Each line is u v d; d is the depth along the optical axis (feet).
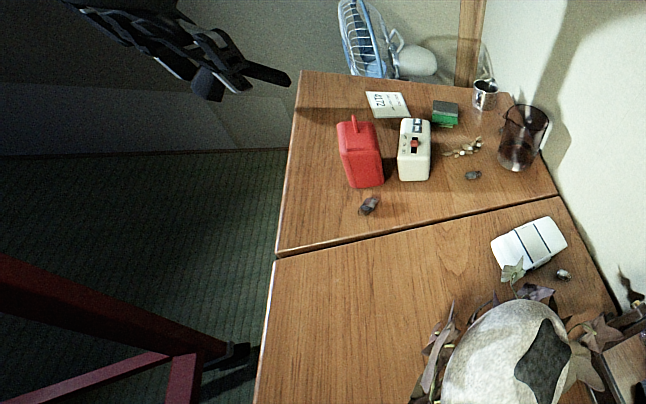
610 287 1.669
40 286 0.995
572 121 1.828
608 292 1.691
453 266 1.281
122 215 2.273
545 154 2.202
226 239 2.482
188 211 2.483
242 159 2.963
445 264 1.270
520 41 2.374
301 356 0.871
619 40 1.394
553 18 1.893
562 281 1.510
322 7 2.475
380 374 0.930
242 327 2.186
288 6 2.357
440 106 1.861
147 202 2.395
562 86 1.887
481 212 1.595
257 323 2.238
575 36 1.703
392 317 1.047
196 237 2.398
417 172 1.424
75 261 2.011
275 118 2.951
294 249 1.044
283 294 0.945
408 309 1.088
